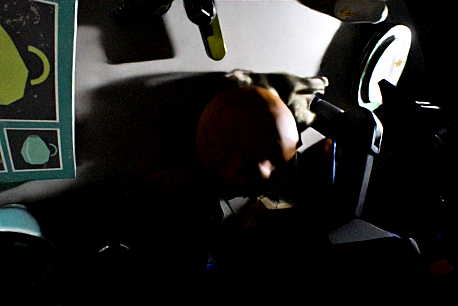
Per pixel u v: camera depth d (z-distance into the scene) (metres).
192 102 0.296
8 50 0.150
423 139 0.227
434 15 1.880
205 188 0.151
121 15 0.191
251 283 0.090
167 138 0.307
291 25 0.302
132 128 0.273
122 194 0.320
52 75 0.175
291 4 0.282
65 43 0.168
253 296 0.093
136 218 0.361
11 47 0.150
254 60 0.306
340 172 0.358
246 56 0.296
